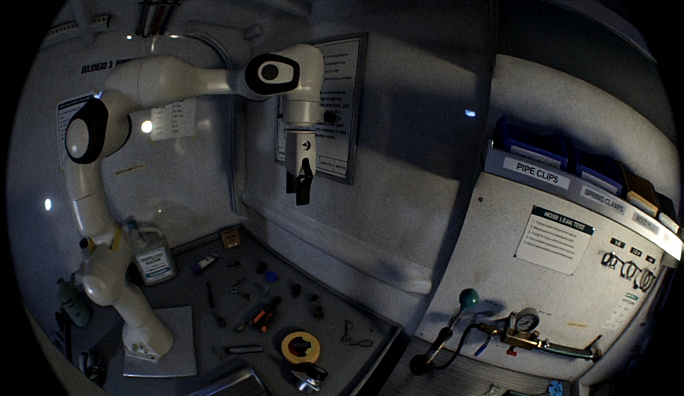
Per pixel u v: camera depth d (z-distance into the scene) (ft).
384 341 1.978
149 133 2.025
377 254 2.094
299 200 1.577
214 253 3.025
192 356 1.335
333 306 2.441
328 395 1.339
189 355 1.330
